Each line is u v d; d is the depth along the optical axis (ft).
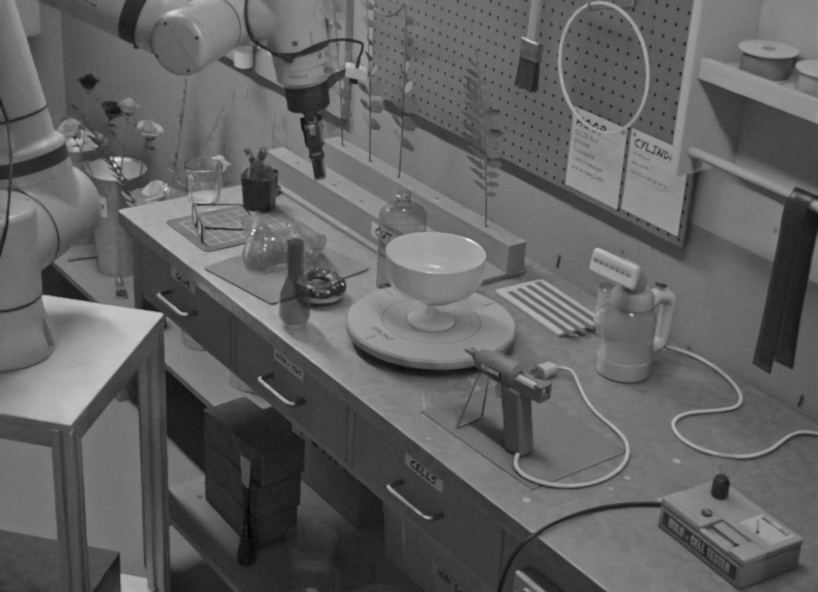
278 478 10.248
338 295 8.837
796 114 6.981
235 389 12.040
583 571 6.601
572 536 6.836
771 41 7.419
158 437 9.789
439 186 10.312
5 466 12.576
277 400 8.851
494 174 9.187
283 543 10.519
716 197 8.139
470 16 9.453
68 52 15.278
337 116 11.090
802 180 7.541
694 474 7.352
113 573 10.111
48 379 8.682
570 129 8.902
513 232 9.732
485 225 9.453
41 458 12.709
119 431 13.151
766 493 7.224
